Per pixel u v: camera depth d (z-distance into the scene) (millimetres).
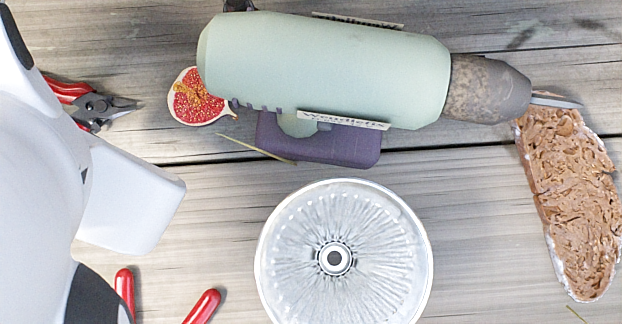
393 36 279
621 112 472
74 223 228
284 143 421
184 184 358
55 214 174
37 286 147
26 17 478
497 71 281
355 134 422
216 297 440
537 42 479
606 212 449
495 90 279
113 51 475
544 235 458
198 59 285
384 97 275
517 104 284
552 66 477
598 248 446
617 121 471
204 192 460
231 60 274
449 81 280
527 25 481
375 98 276
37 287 147
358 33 278
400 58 272
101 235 314
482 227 459
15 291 133
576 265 443
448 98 282
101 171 306
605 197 450
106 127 467
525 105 286
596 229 447
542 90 458
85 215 309
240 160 481
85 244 454
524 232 459
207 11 480
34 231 152
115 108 458
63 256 178
